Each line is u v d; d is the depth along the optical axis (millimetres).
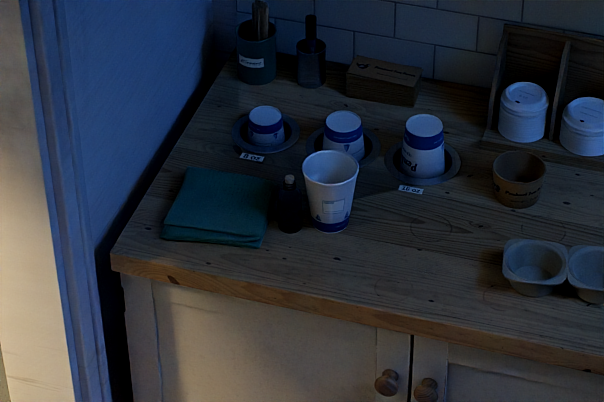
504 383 2452
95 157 2502
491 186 2628
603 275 2453
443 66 2840
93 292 2527
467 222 2557
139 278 2549
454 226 2550
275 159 2688
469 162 2678
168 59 2748
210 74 2991
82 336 2544
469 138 2729
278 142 2730
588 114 2671
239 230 2510
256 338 2561
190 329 2596
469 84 2847
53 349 2549
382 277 2458
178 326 2600
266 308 2502
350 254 2499
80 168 2375
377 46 2857
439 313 2395
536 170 2605
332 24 2858
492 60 2800
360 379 2545
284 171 2662
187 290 2532
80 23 2343
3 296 2506
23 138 2278
